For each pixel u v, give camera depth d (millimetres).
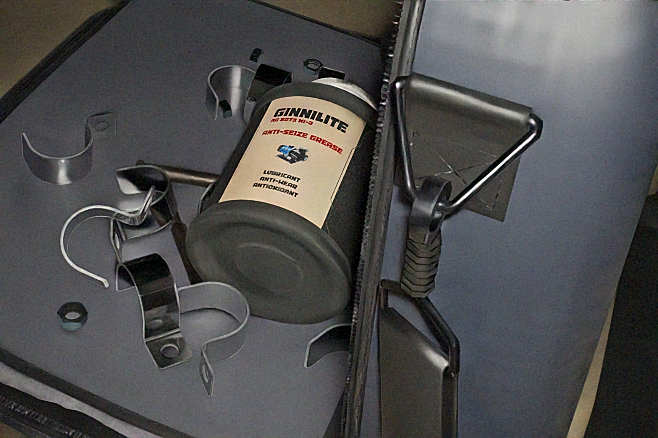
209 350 506
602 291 325
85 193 591
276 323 544
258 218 477
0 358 500
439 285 330
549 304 320
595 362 577
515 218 306
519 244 310
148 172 584
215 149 637
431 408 317
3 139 608
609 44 276
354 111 530
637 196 306
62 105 639
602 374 569
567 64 280
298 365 526
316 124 517
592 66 278
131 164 614
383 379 343
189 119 652
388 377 339
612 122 284
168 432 484
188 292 527
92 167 607
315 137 512
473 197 285
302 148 506
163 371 510
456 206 283
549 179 296
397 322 327
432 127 299
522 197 302
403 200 321
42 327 518
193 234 504
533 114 281
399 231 327
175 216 578
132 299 541
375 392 376
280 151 505
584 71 279
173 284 512
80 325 517
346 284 495
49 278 542
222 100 659
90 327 523
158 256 521
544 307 321
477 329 333
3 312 521
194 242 510
